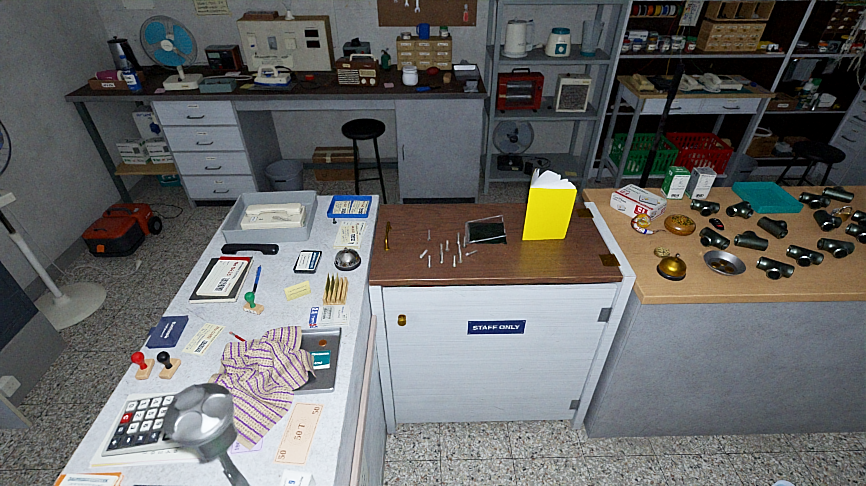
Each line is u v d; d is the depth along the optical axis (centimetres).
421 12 313.0
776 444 186.9
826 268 144.1
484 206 170.3
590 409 185.7
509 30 288.5
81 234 291.6
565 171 354.3
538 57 297.1
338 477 91.7
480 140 302.2
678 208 172.9
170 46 271.0
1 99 238.0
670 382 165.9
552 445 186.5
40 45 262.5
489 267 141.3
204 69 321.9
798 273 142.1
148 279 269.8
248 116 307.1
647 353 155.0
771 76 327.8
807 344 154.1
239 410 97.3
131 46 323.4
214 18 313.5
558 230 150.6
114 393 102.1
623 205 168.7
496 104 323.1
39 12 262.1
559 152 383.4
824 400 175.8
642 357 156.3
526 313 148.7
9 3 243.3
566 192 140.3
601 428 184.6
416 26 314.3
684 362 158.6
